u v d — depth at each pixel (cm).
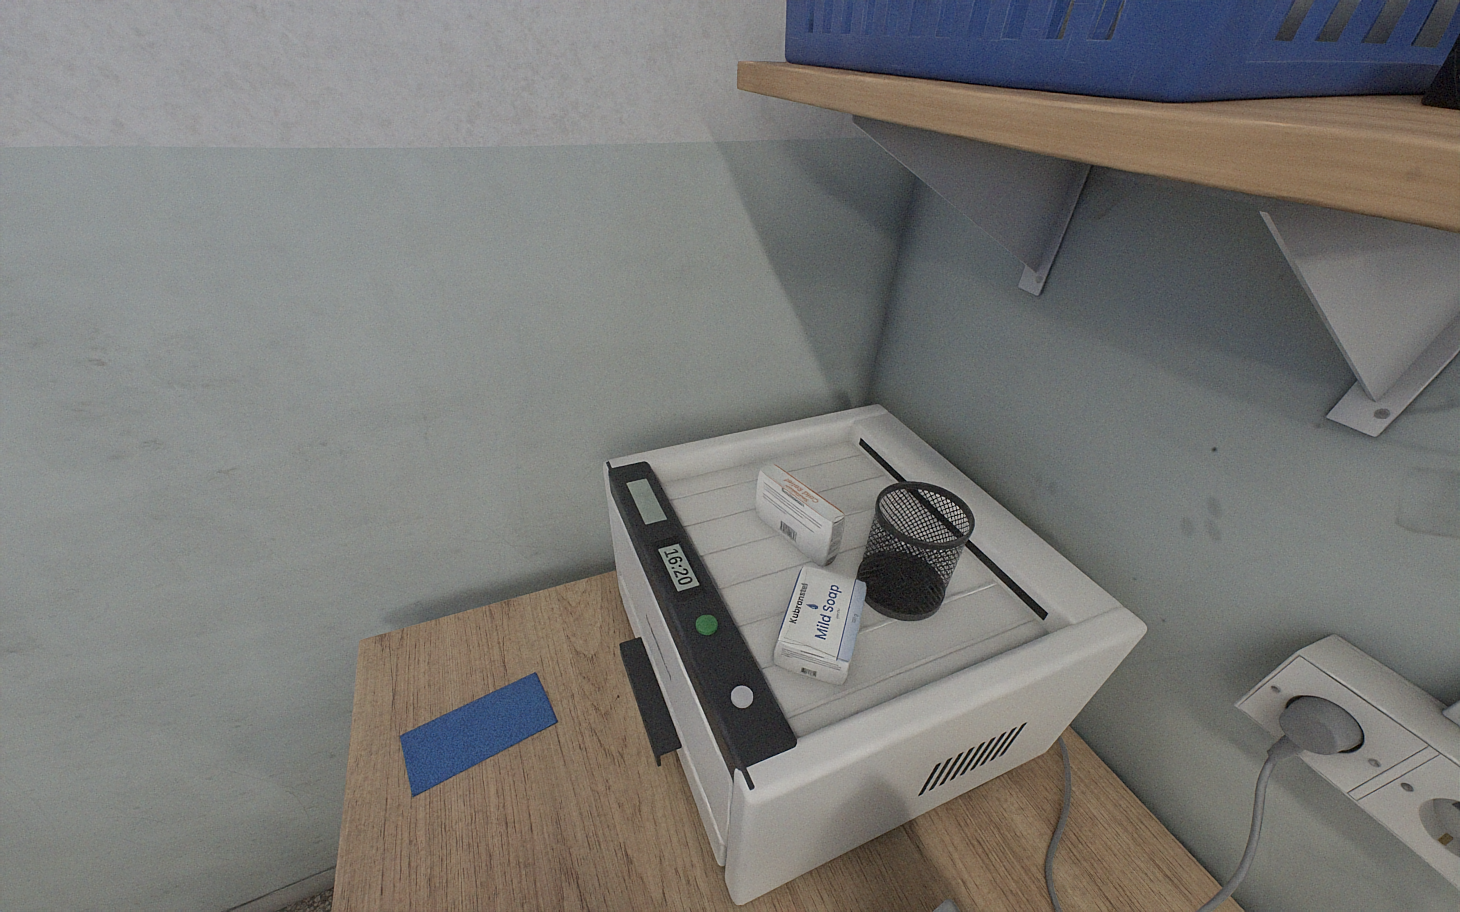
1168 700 55.2
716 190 61.4
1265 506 44.5
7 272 44.9
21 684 64.7
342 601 74.2
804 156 63.0
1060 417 58.8
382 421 62.3
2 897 82.1
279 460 60.6
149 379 52.2
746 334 73.9
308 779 92.1
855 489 65.4
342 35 44.0
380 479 66.2
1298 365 40.9
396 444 64.4
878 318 81.0
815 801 40.1
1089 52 23.8
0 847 76.8
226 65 42.7
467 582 80.5
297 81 44.5
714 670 42.8
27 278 45.5
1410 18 31.3
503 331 61.6
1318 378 40.1
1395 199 15.3
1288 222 22.2
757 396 80.9
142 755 76.7
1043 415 60.7
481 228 54.9
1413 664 39.3
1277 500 43.7
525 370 65.2
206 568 64.6
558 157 53.9
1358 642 41.6
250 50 42.7
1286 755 42.1
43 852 80.1
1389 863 43.1
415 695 64.6
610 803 56.3
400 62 46.0
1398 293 29.4
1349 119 17.8
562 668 68.0
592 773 58.5
